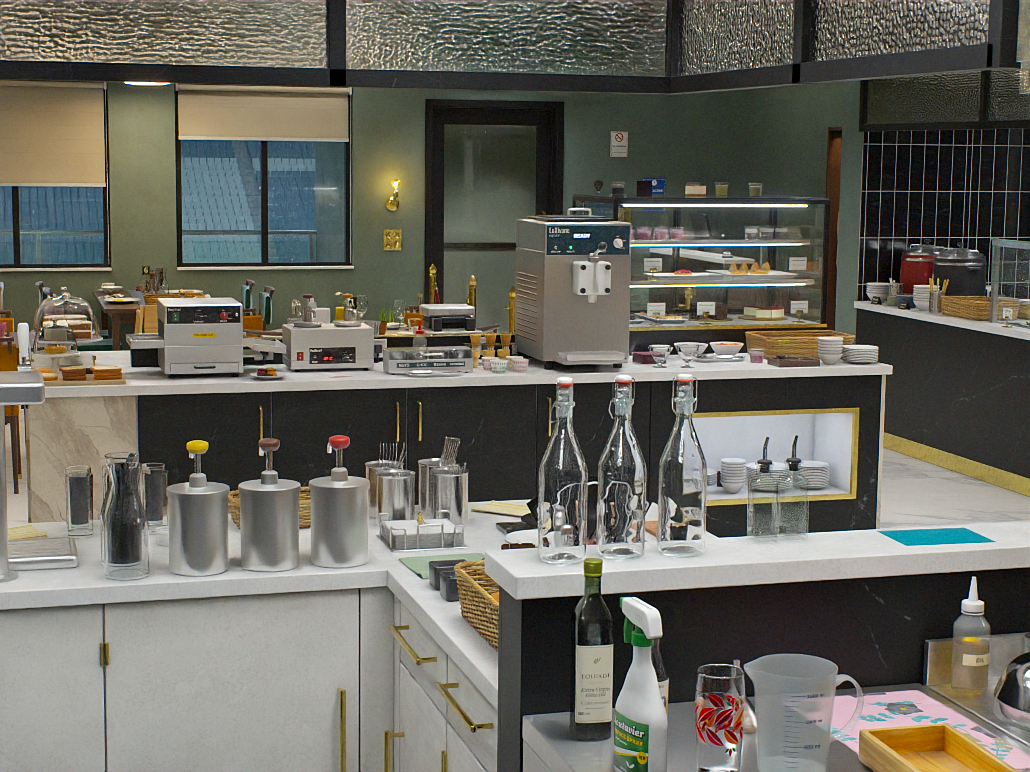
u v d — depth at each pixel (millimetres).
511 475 7499
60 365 7558
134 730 3857
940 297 10497
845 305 11593
